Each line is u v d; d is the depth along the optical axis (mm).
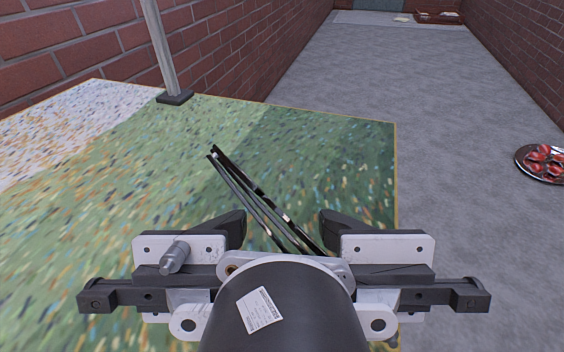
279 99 2254
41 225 329
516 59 2603
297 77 2612
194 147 452
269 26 2023
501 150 1709
